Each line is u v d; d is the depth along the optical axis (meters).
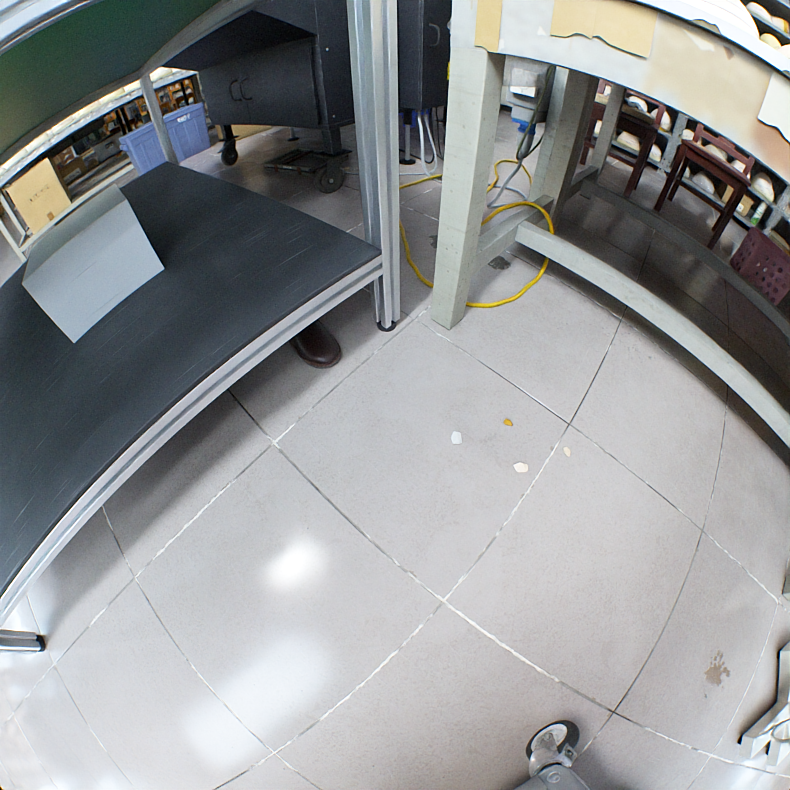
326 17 0.542
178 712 0.311
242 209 0.664
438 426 0.622
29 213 1.157
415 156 1.359
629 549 0.474
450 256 0.583
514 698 0.355
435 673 0.391
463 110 0.349
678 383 0.665
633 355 0.712
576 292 0.830
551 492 0.546
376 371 0.690
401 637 0.426
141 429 0.365
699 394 0.646
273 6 0.427
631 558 0.465
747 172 0.812
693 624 0.366
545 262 0.830
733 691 0.239
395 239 0.551
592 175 1.032
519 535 0.509
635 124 0.879
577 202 1.164
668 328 0.585
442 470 0.577
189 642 0.395
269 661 0.395
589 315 0.782
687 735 0.220
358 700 0.365
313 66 0.687
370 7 0.207
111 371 0.417
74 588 0.404
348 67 0.735
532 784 0.188
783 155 0.106
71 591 0.399
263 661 0.394
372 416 0.635
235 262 0.542
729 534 0.449
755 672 0.241
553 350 0.718
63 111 0.518
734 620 0.339
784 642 0.246
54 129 0.954
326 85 0.743
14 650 0.212
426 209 1.058
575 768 0.252
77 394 0.395
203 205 0.708
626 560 0.464
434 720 0.344
